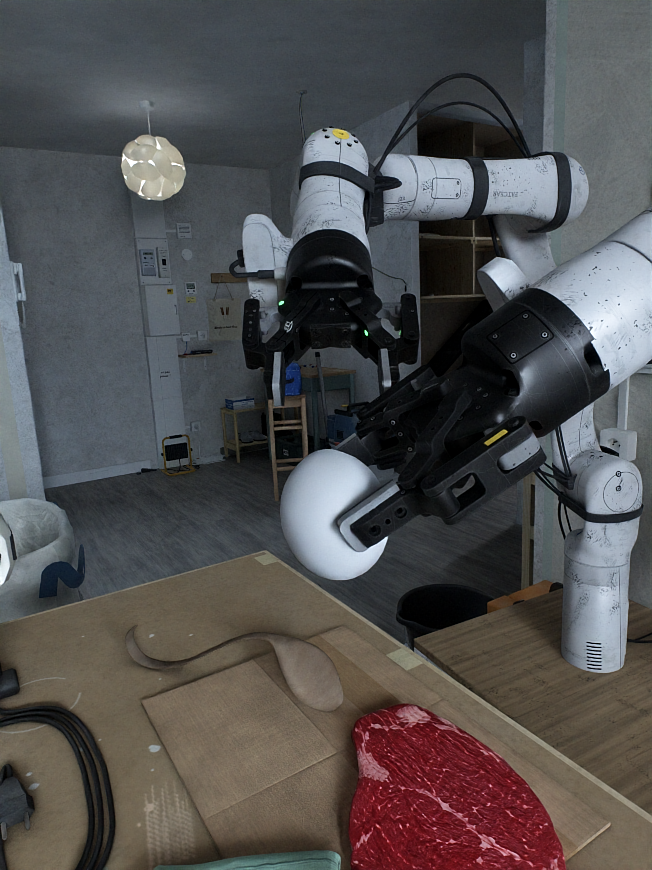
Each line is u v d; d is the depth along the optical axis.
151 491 4.456
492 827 0.503
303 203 0.558
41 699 0.743
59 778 0.612
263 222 0.500
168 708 0.707
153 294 4.731
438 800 0.535
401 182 0.610
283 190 5.118
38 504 2.065
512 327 0.318
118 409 4.891
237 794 0.575
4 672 0.780
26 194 4.325
